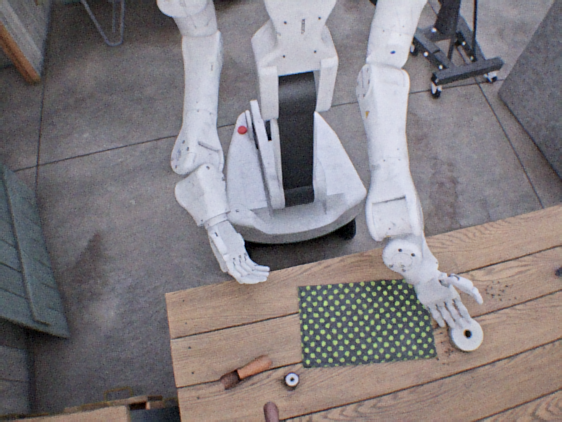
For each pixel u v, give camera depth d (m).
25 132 2.141
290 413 0.850
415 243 0.759
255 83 1.111
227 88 2.219
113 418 0.723
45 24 2.468
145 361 1.635
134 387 1.591
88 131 2.127
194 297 0.961
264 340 0.917
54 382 1.598
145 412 0.846
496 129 2.079
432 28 2.197
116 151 2.067
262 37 0.928
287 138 1.194
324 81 1.004
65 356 1.643
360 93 0.862
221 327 0.930
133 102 2.199
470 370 0.874
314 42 0.882
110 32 2.449
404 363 0.886
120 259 1.823
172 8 0.721
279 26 0.814
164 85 2.244
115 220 1.904
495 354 0.885
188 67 0.929
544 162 1.990
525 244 0.994
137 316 1.714
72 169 2.030
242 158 1.587
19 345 1.595
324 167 1.562
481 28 2.408
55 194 1.971
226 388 0.864
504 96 2.118
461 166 1.987
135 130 2.119
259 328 0.928
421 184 1.949
